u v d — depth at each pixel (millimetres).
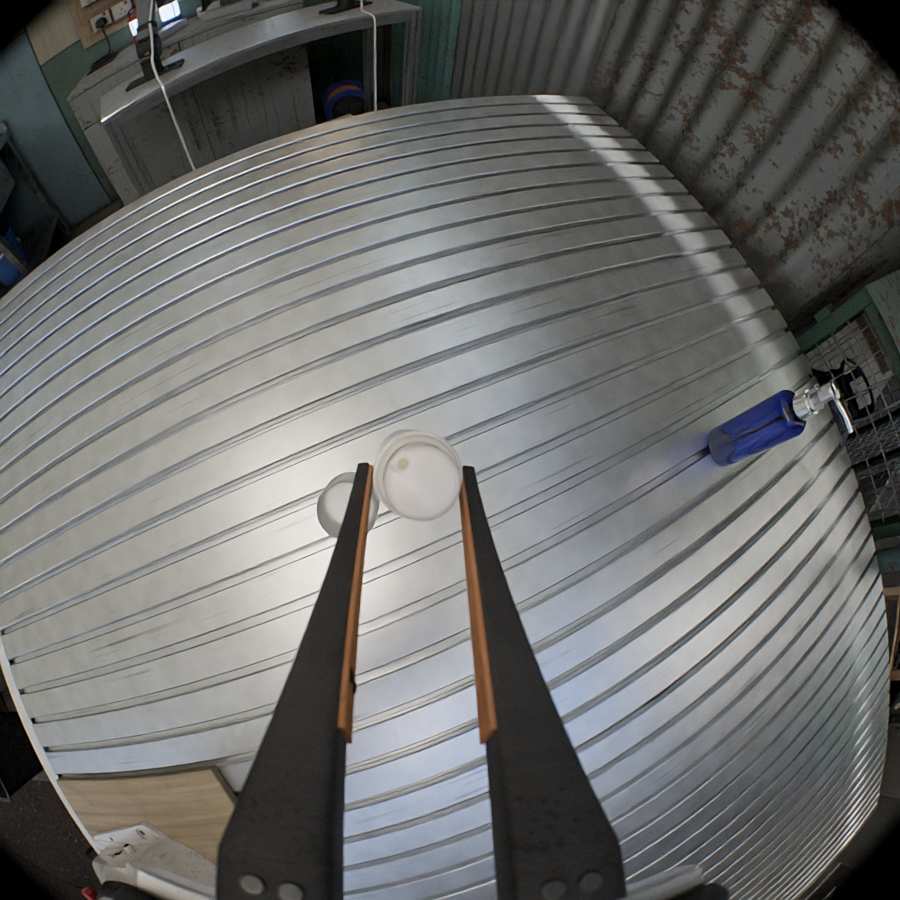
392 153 530
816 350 1553
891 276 446
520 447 419
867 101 161
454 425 420
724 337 487
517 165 541
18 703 272
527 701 71
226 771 305
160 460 386
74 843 632
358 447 407
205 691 329
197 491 382
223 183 506
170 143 1106
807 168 356
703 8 294
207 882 215
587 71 660
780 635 382
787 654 375
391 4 790
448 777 328
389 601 371
